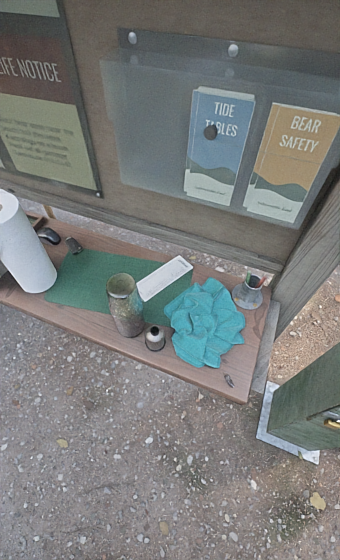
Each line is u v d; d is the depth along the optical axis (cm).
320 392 96.7
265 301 80.1
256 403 150.5
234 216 70.7
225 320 75.8
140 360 71.7
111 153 70.5
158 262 88.4
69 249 90.8
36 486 130.5
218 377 68.0
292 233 67.7
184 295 81.1
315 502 125.8
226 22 42.5
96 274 86.0
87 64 55.7
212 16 42.6
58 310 79.1
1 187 98.6
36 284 79.1
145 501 127.1
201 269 86.8
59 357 166.5
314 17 38.5
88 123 66.3
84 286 83.5
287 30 40.6
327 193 55.1
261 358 74.1
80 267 87.6
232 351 71.7
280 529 120.4
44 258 76.8
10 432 143.6
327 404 89.1
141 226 85.1
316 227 59.5
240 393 65.8
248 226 71.4
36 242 72.1
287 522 122.1
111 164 73.3
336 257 63.3
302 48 41.4
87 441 140.8
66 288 83.1
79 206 89.6
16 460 136.3
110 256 90.0
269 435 140.7
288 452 137.2
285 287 77.8
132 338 74.1
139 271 86.4
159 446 139.6
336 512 123.9
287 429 122.5
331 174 53.6
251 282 79.0
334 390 87.7
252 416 146.9
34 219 99.4
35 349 169.1
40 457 137.1
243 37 43.1
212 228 76.8
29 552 117.4
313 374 107.7
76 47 54.0
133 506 126.2
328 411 86.4
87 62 55.4
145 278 84.8
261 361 73.6
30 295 82.0
